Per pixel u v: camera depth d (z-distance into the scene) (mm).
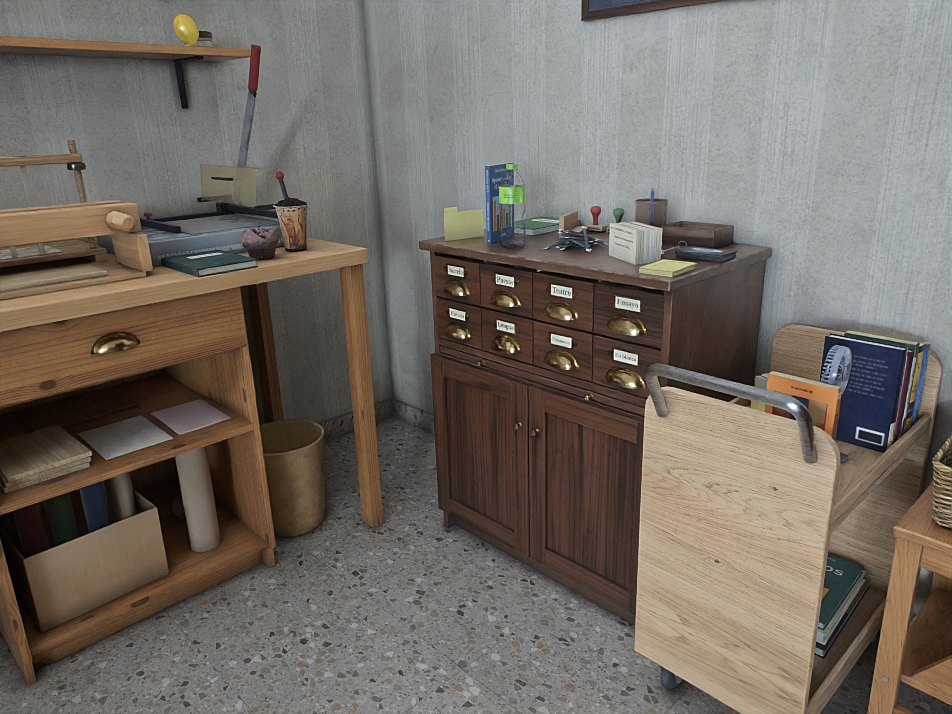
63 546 1684
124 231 1653
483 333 1877
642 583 1472
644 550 1447
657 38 1794
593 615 1817
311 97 2502
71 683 1656
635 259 1544
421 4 2360
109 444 1794
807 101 1578
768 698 1318
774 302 1738
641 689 1583
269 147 2432
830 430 1258
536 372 1770
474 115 2307
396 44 2494
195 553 1977
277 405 2565
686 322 1502
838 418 1376
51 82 1962
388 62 2547
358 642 1749
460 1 2235
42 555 1655
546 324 1707
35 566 1649
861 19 1469
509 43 2135
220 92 2281
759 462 1214
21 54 1904
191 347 1732
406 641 1747
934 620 1471
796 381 1282
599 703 1549
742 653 1335
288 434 2320
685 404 1292
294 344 2657
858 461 1385
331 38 2510
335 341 2782
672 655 1461
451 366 1977
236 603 1905
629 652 1691
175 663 1703
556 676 1626
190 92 2218
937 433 1551
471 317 1896
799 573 1211
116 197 2132
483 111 2275
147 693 1618
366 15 2572
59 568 1688
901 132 1465
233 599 1921
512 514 1952
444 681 1621
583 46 1953
